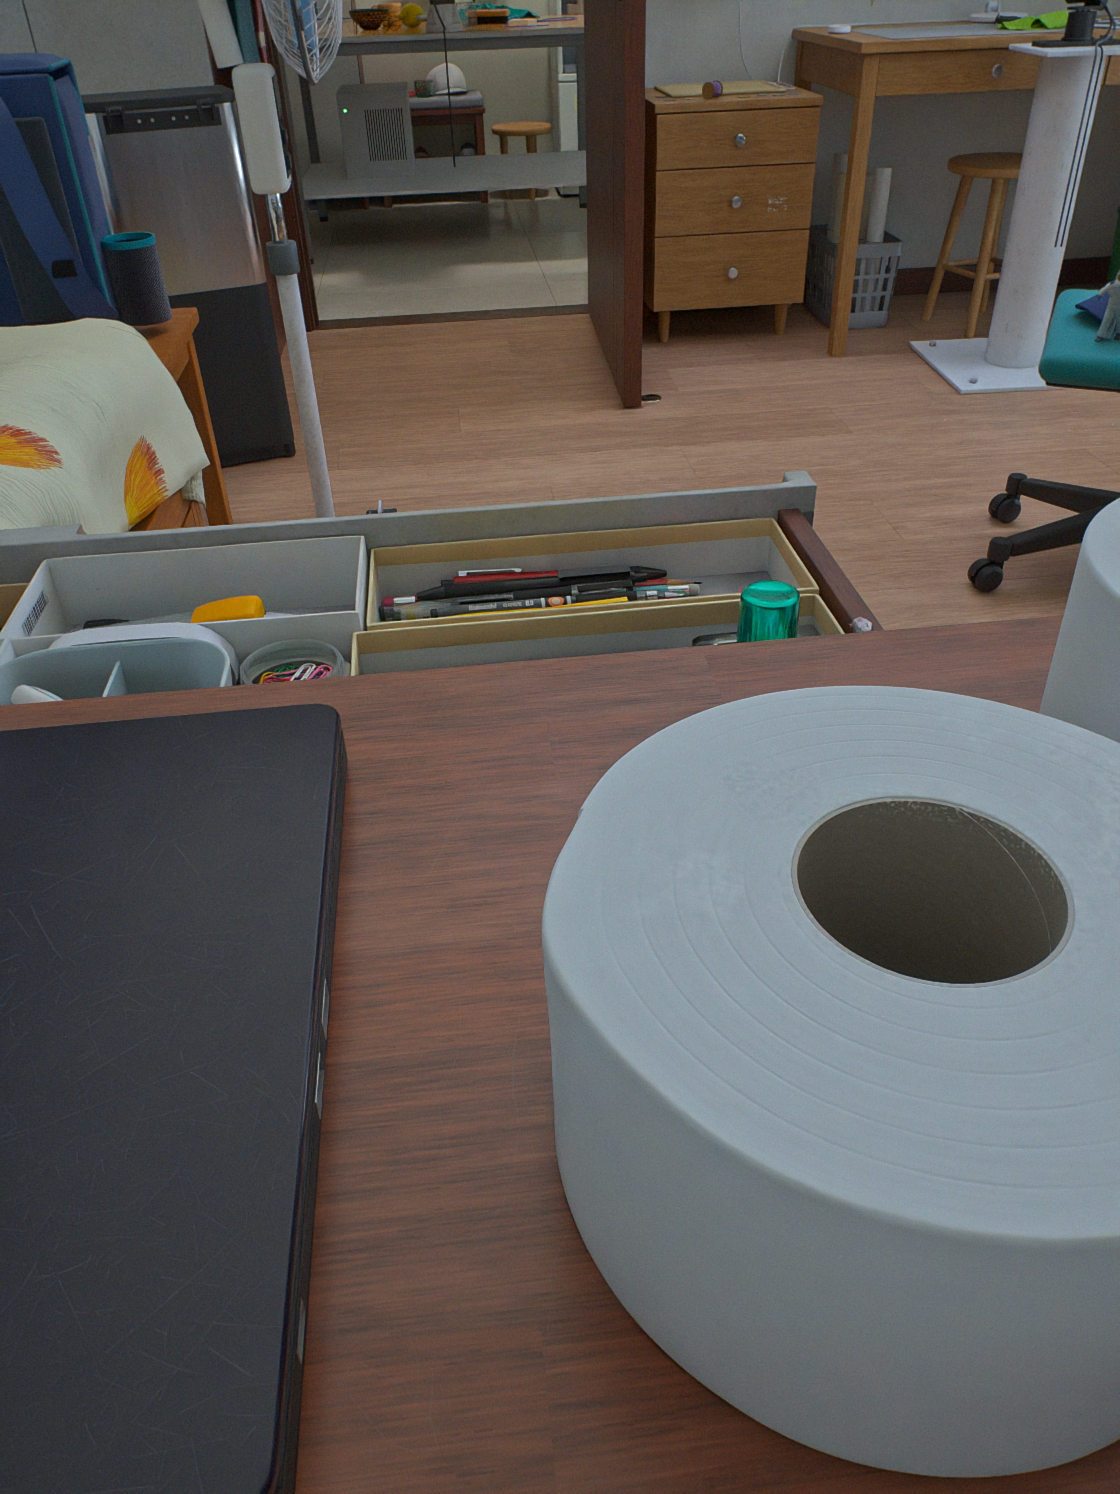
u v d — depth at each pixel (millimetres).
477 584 661
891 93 2767
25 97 1605
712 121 2918
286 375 3140
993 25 2976
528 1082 253
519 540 670
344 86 4475
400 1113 248
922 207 3501
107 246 1775
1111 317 1730
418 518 659
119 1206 209
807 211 3073
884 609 1951
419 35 3856
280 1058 236
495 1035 265
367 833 327
